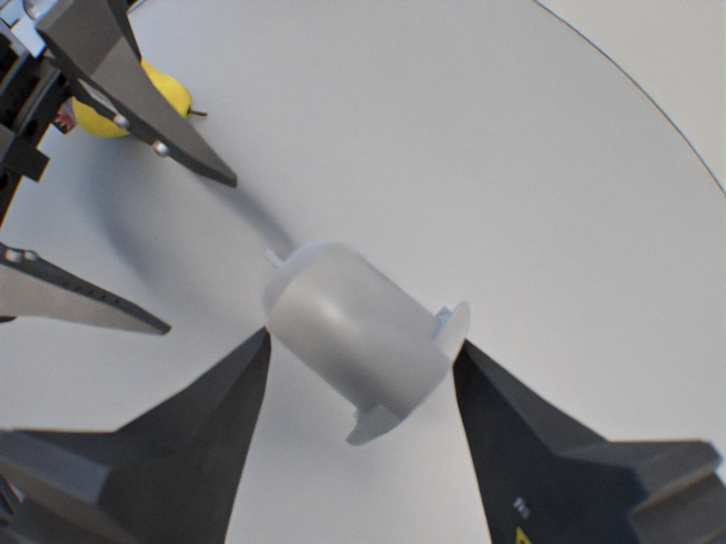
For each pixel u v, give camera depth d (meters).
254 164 0.210
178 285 0.196
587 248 0.199
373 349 0.086
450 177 0.207
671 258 0.198
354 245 0.200
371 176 0.207
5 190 0.071
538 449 0.061
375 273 0.099
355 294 0.090
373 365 0.086
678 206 0.206
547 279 0.196
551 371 0.185
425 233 0.201
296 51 0.228
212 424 0.064
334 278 0.091
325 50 0.227
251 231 0.202
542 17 0.241
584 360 0.186
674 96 0.200
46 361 0.185
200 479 0.058
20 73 0.059
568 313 0.191
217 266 0.198
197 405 0.065
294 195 0.205
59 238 0.203
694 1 0.124
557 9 0.235
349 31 0.232
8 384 0.179
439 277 0.196
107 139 0.218
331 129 0.214
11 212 0.209
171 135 0.081
